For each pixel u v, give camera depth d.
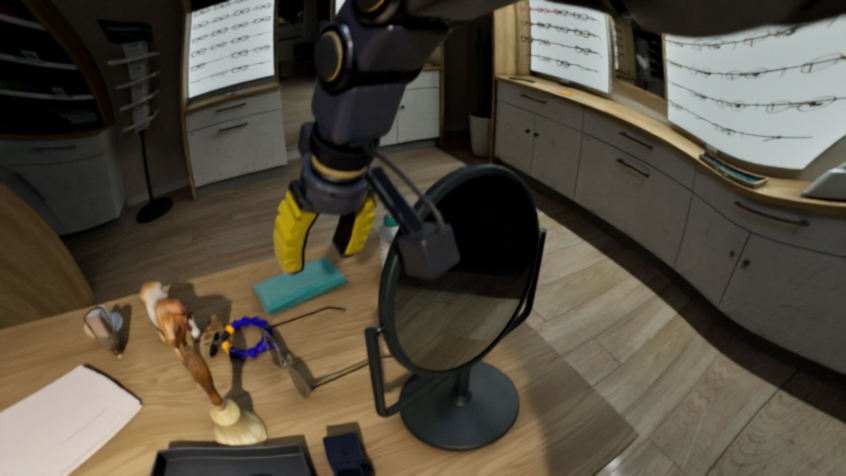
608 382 1.315
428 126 3.480
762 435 0.972
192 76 2.611
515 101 2.708
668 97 1.760
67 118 2.171
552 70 2.683
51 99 2.100
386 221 0.647
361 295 0.664
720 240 1.360
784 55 1.192
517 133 2.791
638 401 1.186
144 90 2.129
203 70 2.643
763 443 0.953
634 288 1.808
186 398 0.439
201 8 2.323
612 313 1.665
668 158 1.641
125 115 2.412
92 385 0.408
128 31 1.832
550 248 2.159
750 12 0.071
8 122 1.848
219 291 0.665
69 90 1.986
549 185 2.622
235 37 2.642
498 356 0.540
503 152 3.004
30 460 0.339
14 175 1.941
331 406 0.467
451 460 0.396
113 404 0.384
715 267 1.414
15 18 1.797
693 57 1.442
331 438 0.385
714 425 0.989
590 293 1.804
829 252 1.027
